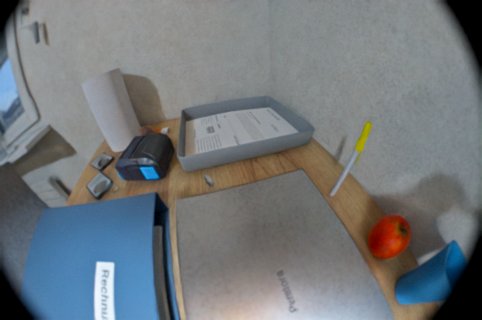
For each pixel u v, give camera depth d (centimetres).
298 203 19.6
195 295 11.0
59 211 14.2
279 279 12.0
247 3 33.0
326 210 17.9
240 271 13.2
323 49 24.1
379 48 12.5
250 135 36.3
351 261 11.5
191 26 34.6
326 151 31.4
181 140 33.4
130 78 38.5
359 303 6.9
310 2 20.2
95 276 8.5
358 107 20.9
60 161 43.3
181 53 39.2
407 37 7.1
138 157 25.5
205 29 36.3
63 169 46.2
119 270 9.9
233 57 44.2
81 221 13.8
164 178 28.4
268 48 44.4
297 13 25.7
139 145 28.7
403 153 13.4
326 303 8.5
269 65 48.6
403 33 7.3
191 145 35.5
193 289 11.5
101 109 28.8
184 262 14.1
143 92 42.9
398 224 10.4
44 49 16.5
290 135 29.9
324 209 18.1
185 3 29.3
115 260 10.7
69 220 13.4
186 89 47.0
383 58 12.6
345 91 22.8
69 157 44.6
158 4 27.0
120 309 6.4
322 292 9.7
